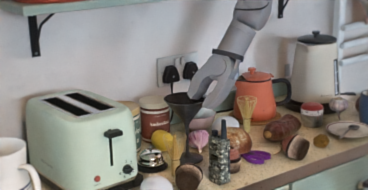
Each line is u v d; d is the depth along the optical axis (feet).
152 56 5.642
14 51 4.839
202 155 5.086
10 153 3.888
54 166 4.336
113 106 4.389
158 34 5.626
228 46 4.440
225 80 4.408
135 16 5.433
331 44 5.970
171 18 5.674
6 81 4.856
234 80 4.599
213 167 4.506
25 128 5.032
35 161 4.605
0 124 4.909
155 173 4.749
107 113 4.244
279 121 5.306
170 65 5.734
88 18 5.159
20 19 4.810
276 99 6.608
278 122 5.286
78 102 4.513
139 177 4.459
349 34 7.285
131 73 5.545
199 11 5.854
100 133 4.144
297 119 5.477
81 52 5.191
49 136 4.305
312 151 5.114
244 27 4.412
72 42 5.120
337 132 5.500
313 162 4.893
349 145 5.229
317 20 6.893
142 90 5.662
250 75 5.852
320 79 5.999
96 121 4.130
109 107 4.417
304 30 6.804
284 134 5.256
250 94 5.796
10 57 4.831
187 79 5.916
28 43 4.893
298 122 5.471
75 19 5.089
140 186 4.524
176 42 5.772
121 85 5.509
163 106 5.298
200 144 5.148
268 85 5.822
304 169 4.845
